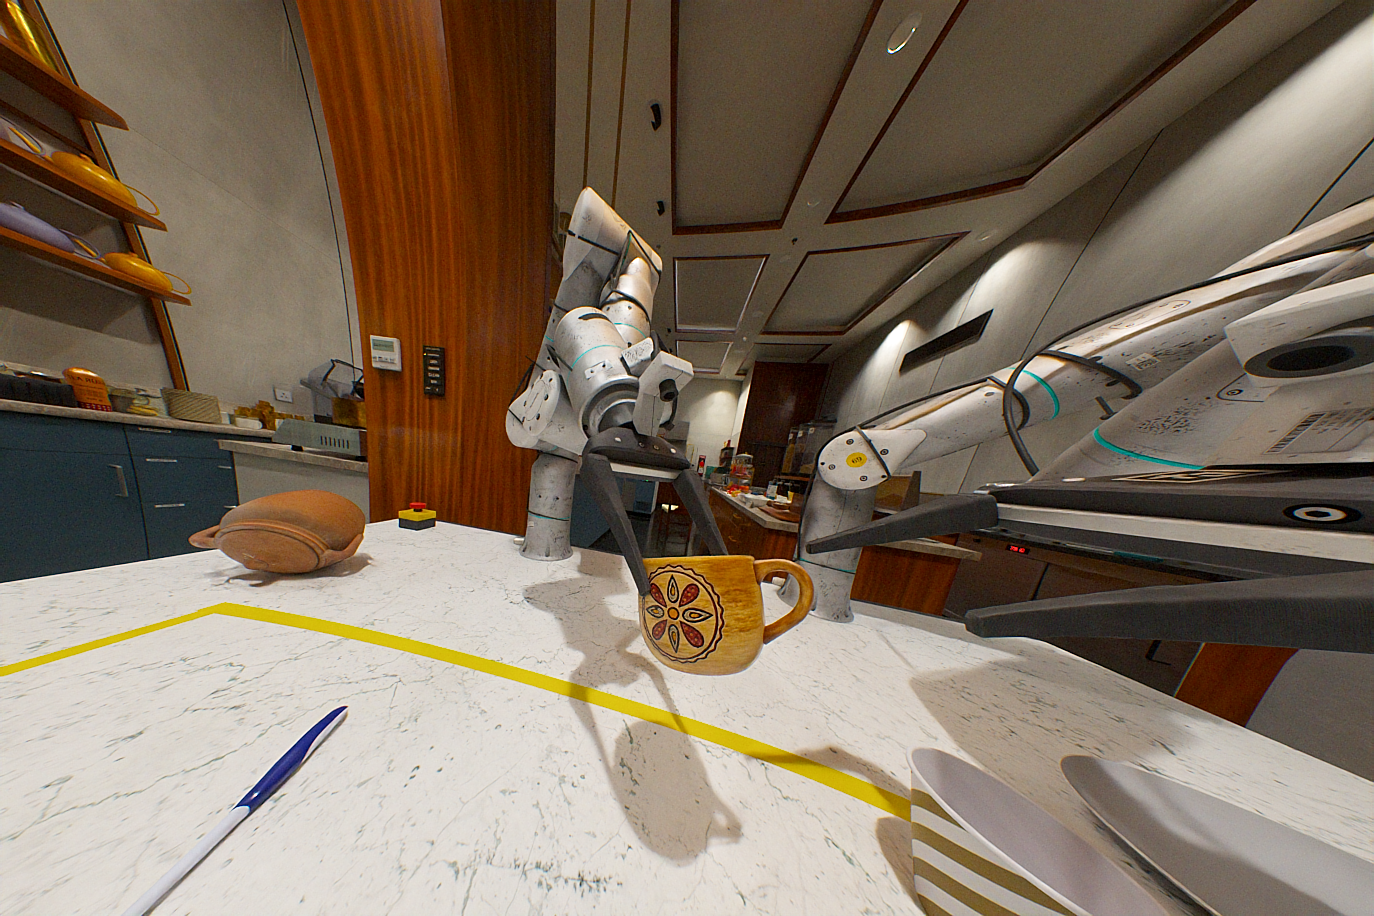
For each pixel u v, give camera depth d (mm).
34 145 1921
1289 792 466
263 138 2613
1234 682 1664
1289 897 334
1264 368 165
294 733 301
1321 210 2336
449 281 1022
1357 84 2441
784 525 1560
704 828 257
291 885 218
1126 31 2675
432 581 604
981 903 217
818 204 3424
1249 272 417
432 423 1116
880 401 5151
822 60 2624
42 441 1671
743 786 293
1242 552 163
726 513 2948
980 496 221
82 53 2118
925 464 4028
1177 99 2905
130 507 1850
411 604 516
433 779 268
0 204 1828
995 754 396
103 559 1826
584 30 2481
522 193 1269
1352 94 2438
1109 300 2898
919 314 4773
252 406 2568
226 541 514
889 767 344
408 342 1087
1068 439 2837
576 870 225
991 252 3977
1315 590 118
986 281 3911
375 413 1160
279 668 371
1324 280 239
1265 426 171
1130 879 214
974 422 506
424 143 976
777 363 7557
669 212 3657
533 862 227
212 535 540
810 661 503
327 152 2930
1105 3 2552
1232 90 2833
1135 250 2885
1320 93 2526
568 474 787
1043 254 3453
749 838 257
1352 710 1198
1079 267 3152
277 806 253
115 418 1774
